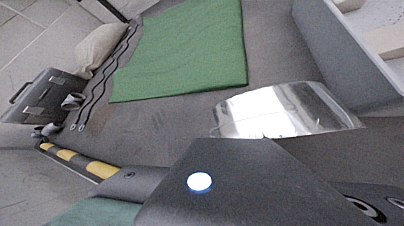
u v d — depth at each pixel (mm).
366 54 105
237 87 247
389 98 96
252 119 84
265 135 75
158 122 307
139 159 281
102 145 376
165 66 410
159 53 477
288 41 240
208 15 382
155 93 366
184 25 485
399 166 120
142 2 886
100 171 278
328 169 141
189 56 347
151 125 314
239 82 235
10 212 193
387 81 92
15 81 655
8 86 635
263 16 305
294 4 240
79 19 931
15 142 638
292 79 204
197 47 335
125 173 52
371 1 199
